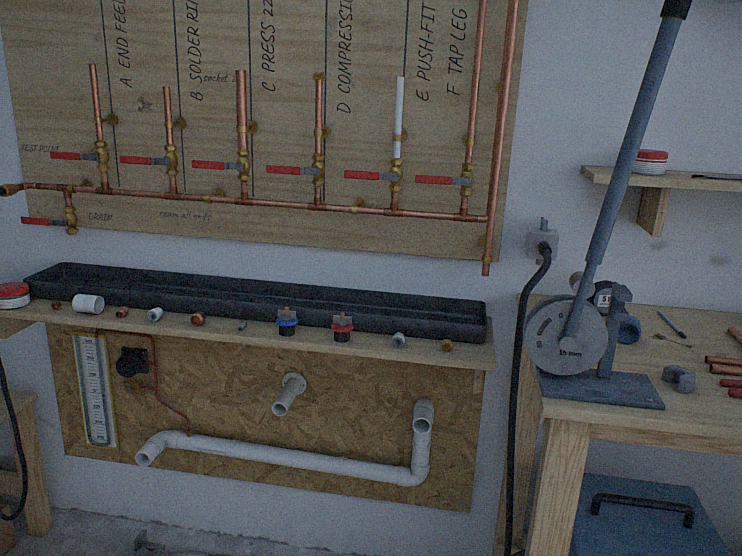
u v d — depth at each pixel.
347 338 1.212
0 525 1.594
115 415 1.627
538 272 1.123
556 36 1.173
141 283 1.477
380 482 1.556
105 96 1.345
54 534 1.701
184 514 1.725
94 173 1.409
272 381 1.512
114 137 1.372
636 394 0.890
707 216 1.233
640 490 1.263
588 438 0.902
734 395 0.909
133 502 1.742
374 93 1.247
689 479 1.429
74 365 1.597
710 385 0.948
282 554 1.665
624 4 1.137
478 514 1.559
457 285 1.369
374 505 1.604
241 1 1.232
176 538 1.706
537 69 1.198
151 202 1.409
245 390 1.534
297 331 1.253
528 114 1.227
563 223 1.286
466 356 1.171
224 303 1.291
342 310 1.369
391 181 1.233
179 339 1.517
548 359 0.907
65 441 1.687
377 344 1.207
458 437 1.475
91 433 1.652
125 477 1.717
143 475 1.703
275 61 1.259
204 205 1.389
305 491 1.627
